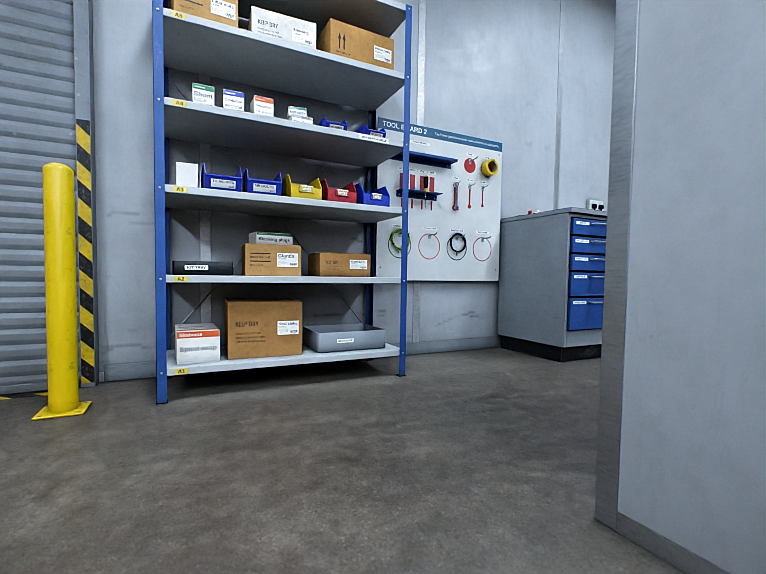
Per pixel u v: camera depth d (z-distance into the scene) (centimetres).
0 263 165.0
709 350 67.3
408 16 197.8
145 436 126.3
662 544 74.2
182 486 97.2
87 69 172.8
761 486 61.3
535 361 247.1
